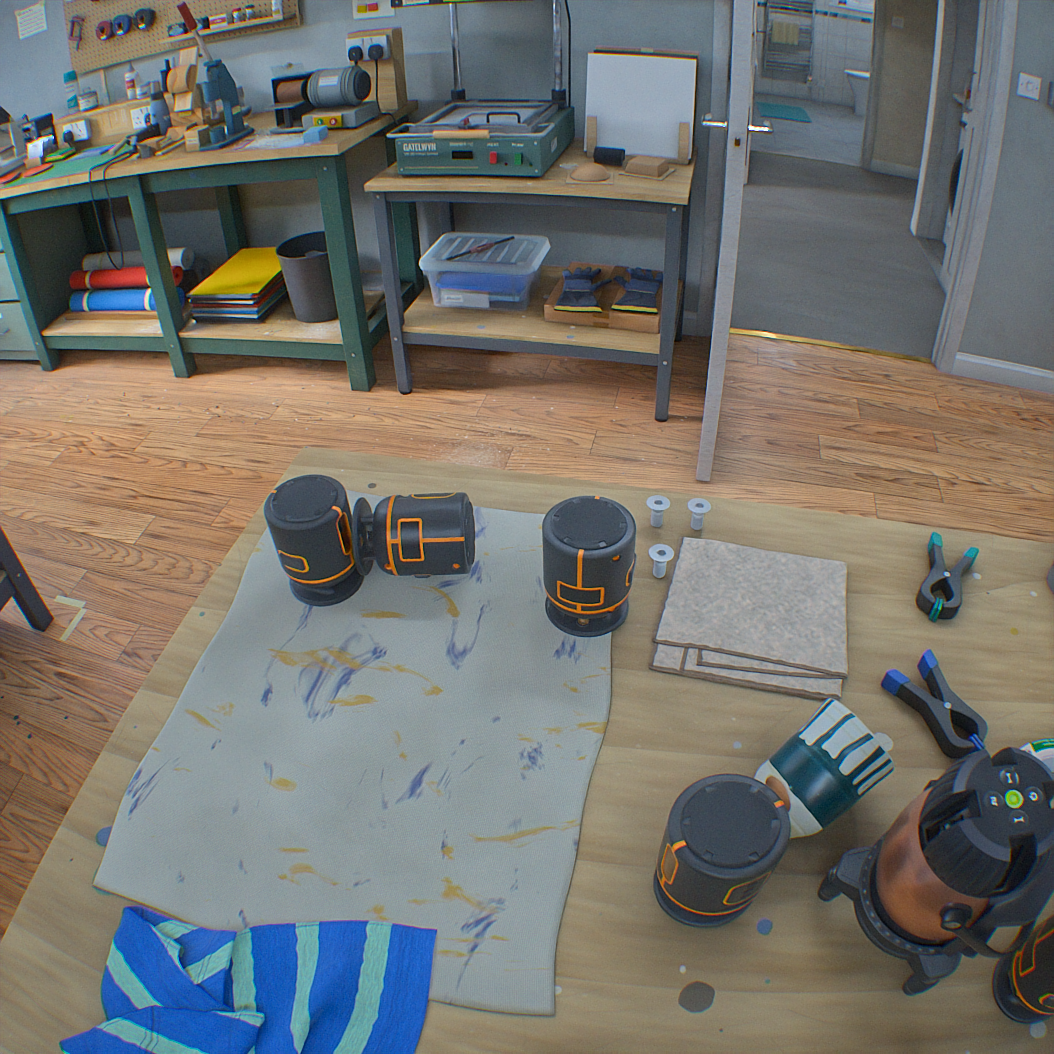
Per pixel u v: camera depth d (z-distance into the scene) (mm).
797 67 6707
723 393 2584
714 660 681
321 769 608
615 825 568
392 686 675
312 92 2103
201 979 441
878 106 4551
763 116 6081
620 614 726
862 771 507
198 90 2567
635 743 626
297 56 2454
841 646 682
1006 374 2628
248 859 540
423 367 2753
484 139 2009
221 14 2276
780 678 664
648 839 557
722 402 2542
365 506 767
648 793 589
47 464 2406
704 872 433
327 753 620
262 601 753
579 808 579
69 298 3028
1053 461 2282
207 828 558
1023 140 2047
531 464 2309
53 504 2233
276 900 514
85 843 535
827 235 3773
